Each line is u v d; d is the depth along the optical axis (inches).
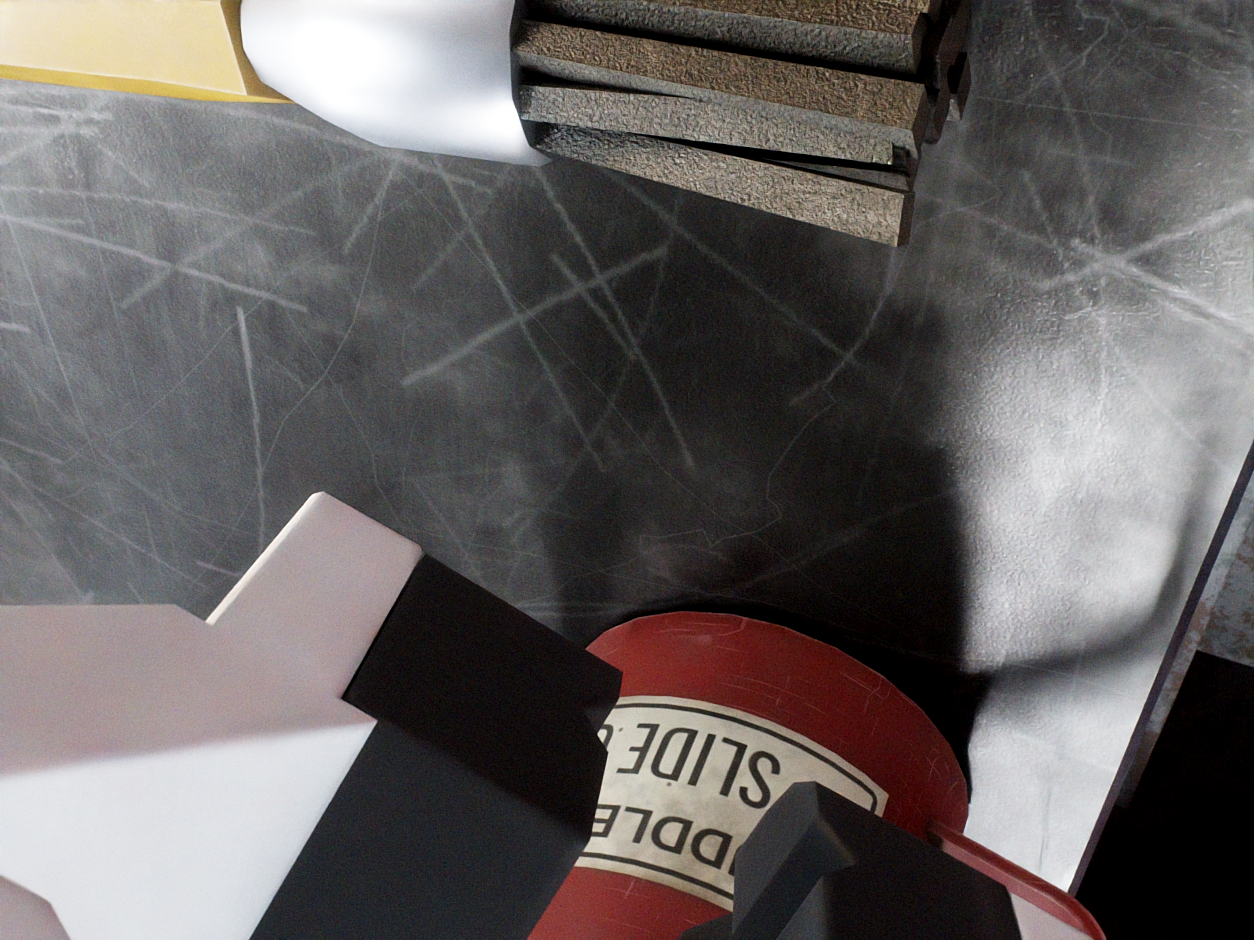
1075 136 8.49
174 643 1.99
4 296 12.54
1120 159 8.49
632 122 7.87
